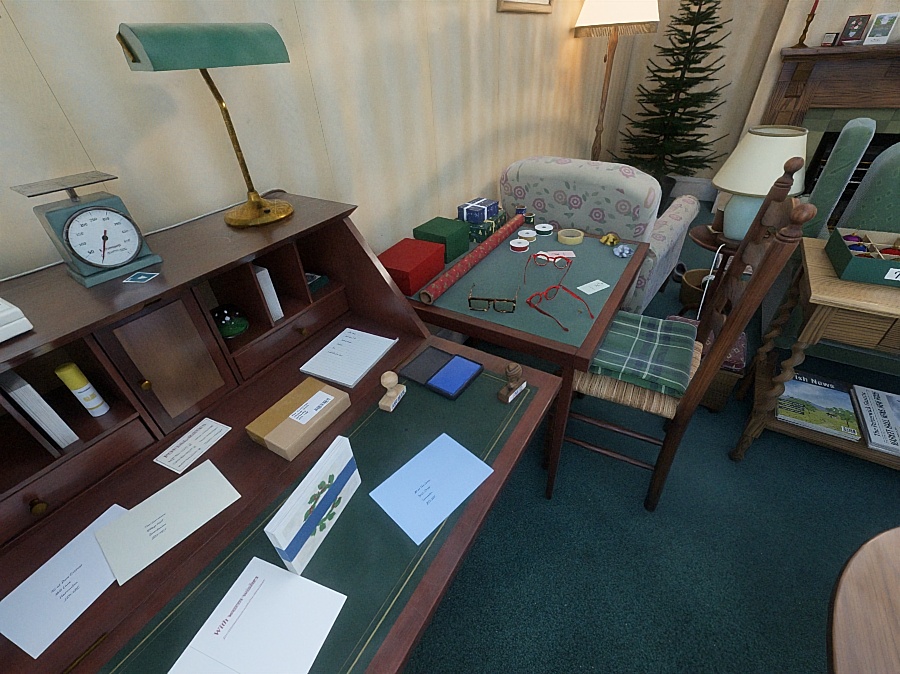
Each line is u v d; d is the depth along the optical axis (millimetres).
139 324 628
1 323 483
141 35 566
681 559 1239
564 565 1240
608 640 1083
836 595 519
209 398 765
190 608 502
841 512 1337
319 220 797
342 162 1165
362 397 788
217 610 497
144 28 575
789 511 1347
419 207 1539
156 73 746
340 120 1119
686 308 2074
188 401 730
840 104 2770
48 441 619
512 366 735
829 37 2597
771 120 2975
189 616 495
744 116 3360
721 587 1174
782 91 2873
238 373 803
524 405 751
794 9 2691
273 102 945
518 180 1808
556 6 2052
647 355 1245
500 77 1780
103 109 698
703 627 1098
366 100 1177
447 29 1394
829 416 1361
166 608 503
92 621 497
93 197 604
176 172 816
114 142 722
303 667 447
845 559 1222
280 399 795
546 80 2197
